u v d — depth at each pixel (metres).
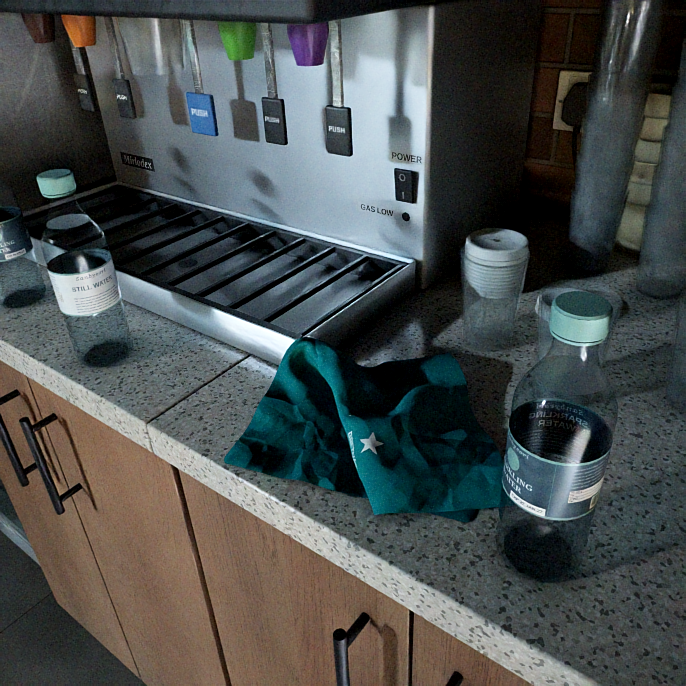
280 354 0.688
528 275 0.868
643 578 0.456
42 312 0.833
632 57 0.904
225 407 0.645
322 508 0.525
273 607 0.687
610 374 0.667
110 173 1.216
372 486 0.519
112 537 0.924
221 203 1.009
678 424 0.596
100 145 1.182
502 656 0.439
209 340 0.757
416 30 0.681
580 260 0.901
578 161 1.016
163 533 0.790
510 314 0.781
